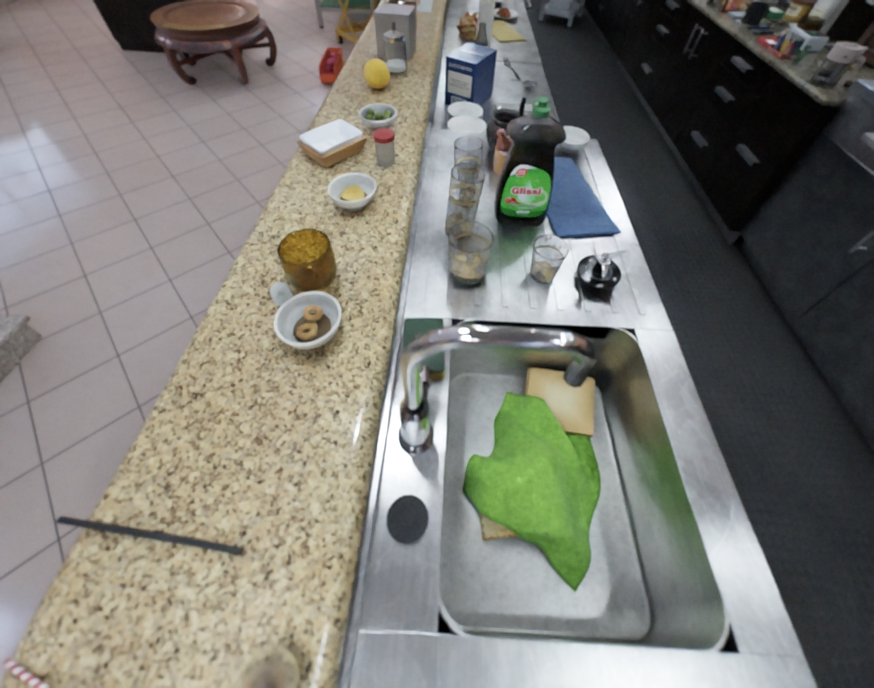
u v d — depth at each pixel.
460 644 0.415
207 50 3.185
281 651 0.355
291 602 0.387
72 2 4.810
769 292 1.939
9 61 3.644
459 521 0.656
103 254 2.120
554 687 0.397
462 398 0.800
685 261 2.063
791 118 1.740
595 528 0.657
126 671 0.354
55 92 3.296
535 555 0.629
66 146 2.781
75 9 4.653
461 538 0.640
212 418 0.501
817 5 2.175
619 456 0.719
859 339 1.456
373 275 0.672
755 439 1.455
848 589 1.175
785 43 1.838
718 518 0.501
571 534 0.612
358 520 0.443
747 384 1.603
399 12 1.214
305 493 0.449
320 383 0.539
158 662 0.358
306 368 0.553
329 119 1.019
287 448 0.481
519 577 0.609
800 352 1.716
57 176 2.552
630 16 3.472
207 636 0.370
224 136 2.952
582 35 4.391
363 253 0.705
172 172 2.630
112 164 2.663
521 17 2.175
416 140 0.969
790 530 1.267
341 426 0.501
